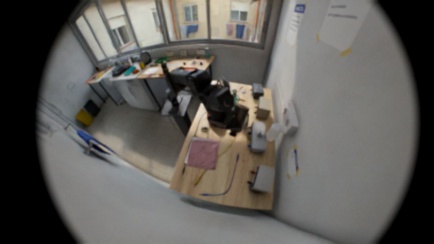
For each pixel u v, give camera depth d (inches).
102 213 3.23
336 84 9.08
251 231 9.41
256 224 12.39
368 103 4.92
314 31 12.07
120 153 52.75
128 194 9.02
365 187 3.91
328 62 10.15
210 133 27.69
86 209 2.47
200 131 27.92
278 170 22.94
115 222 3.34
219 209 20.97
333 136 9.22
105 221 2.83
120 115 71.75
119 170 18.68
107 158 23.15
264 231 9.42
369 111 4.82
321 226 6.34
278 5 26.94
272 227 10.87
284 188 17.69
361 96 5.65
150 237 3.90
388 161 2.72
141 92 55.66
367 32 3.62
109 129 62.67
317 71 12.93
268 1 27.55
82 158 8.64
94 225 2.02
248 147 25.79
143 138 60.99
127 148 55.55
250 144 25.94
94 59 55.64
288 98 24.50
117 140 57.94
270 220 14.83
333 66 9.29
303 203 10.93
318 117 12.63
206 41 49.08
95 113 69.05
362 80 5.38
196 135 27.18
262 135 25.06
